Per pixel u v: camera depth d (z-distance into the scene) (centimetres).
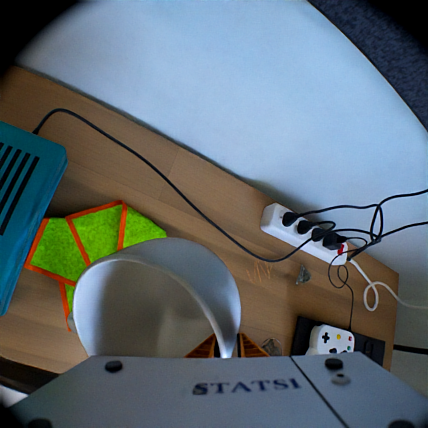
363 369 7.4
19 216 25.9
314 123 33.3
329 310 55.9
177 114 38.6
